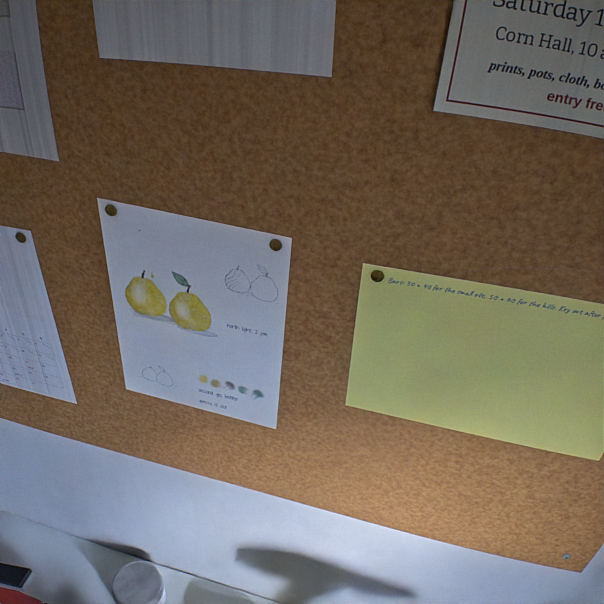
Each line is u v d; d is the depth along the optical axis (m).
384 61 0.304
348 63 0.310
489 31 0.279
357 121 0.327
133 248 0.431
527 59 0.281
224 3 0.307
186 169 0.378
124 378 0.529
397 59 0.302
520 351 0.386
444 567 0.583
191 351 0.478
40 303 0.498
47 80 0.368
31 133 0.393
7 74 0.371
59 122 0.385
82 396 0.565
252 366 0.468
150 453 0.590
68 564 0.755
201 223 0.399
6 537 0.780
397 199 0.348
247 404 0.497
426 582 0.609
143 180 0.393
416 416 0.449
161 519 0.691
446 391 0.425
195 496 0.638
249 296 0.425
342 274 0.391
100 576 0.745
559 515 0.471
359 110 0.323
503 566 0.555
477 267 0.359
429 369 0.417
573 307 0.356
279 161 0.355
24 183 0.425
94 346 0.514
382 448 0.484
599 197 0.312
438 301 0.381
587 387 0.387
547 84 0.285
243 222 0.390
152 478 0.642
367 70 0.309
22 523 0.800
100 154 0.391
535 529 0.490
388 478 0.504
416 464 0.483
